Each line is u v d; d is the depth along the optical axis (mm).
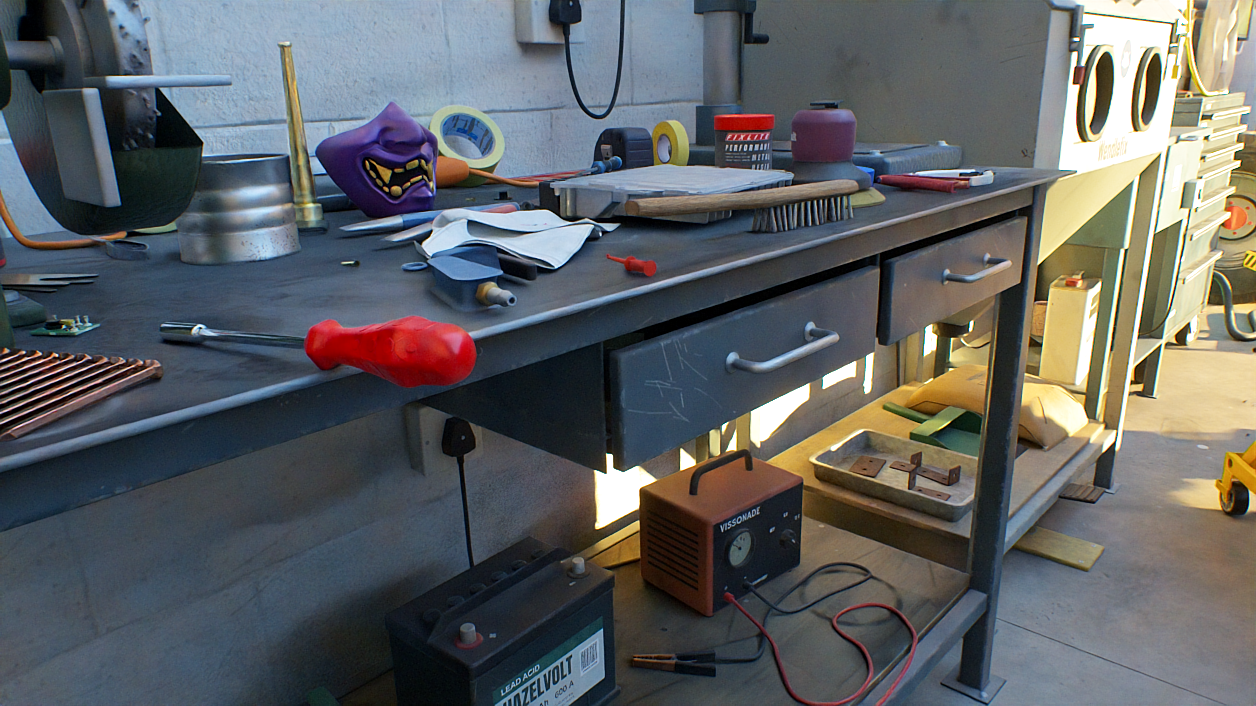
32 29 606
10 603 1000
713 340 755
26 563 1004
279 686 1277
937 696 1525
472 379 567
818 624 1401
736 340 781
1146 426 2658
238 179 726
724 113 1443
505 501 1542
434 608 1124
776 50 1672
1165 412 2763
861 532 2082
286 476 1222
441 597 1148
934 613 1422
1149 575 1873
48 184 596
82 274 695
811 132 978
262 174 738
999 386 1375
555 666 1130
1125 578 1865
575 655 1159
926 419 2109
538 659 1102
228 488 1164
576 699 1179
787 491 1474
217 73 1056
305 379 442
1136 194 2053
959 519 1742
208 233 733
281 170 757
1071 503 2195
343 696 1271
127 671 1112
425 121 1279
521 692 1087
